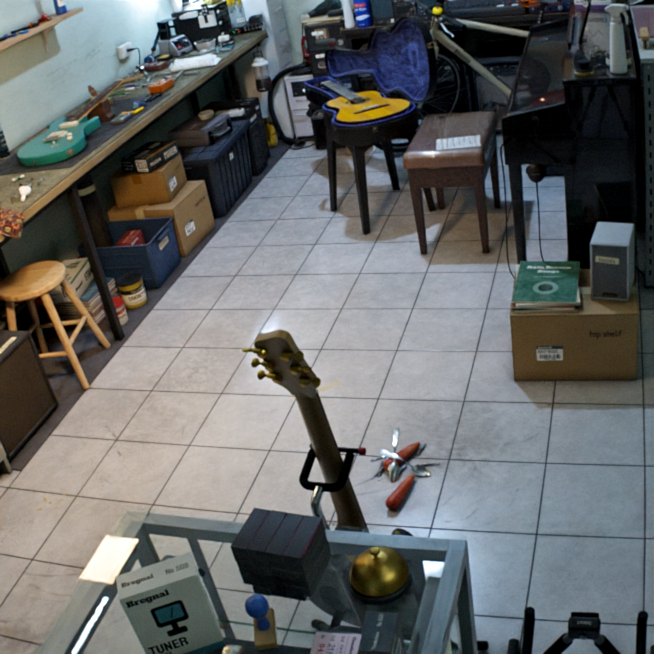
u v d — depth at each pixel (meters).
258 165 5.115
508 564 2.259
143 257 3.950
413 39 3.932
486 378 3.004
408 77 4.073
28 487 2.891
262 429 2.970
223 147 4.543
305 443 2.864
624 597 2.082
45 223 4.012
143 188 4.216
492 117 3.890
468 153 3.548
